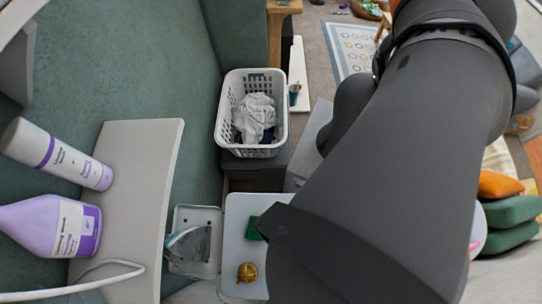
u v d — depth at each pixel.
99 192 0.301
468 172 0.061
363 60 2.199
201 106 1.012
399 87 0.108
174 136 0.349
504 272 0.428
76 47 0.268
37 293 0.073
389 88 0.117
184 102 0.809
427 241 0.055
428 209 0.059
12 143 0.127
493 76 0.089
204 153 1.073
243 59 1.236
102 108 0.365
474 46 0.100
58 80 0.241
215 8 0.891
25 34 0.085
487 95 0.082
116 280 0.166
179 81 0.750
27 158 0.151
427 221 0.058
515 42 1.439
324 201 0.088
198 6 0.844
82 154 0.249
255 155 1.201
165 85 0.645
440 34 0.118
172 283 0.624
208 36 1.037
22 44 0.092
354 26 2.533
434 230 0.055
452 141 0.069
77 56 0.276
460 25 0.106
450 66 0.099
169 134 0.351
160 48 0.584
